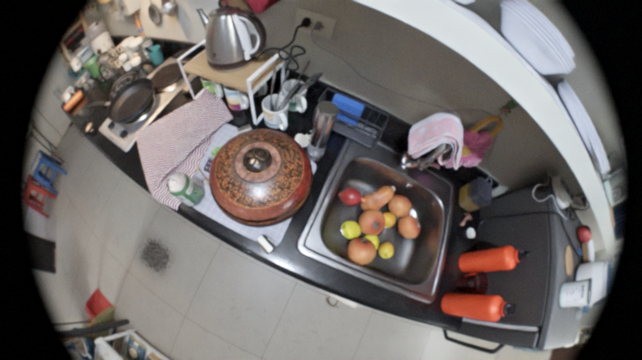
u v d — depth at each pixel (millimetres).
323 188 592
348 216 738
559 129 193
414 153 494
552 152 394
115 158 487
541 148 415
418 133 469
